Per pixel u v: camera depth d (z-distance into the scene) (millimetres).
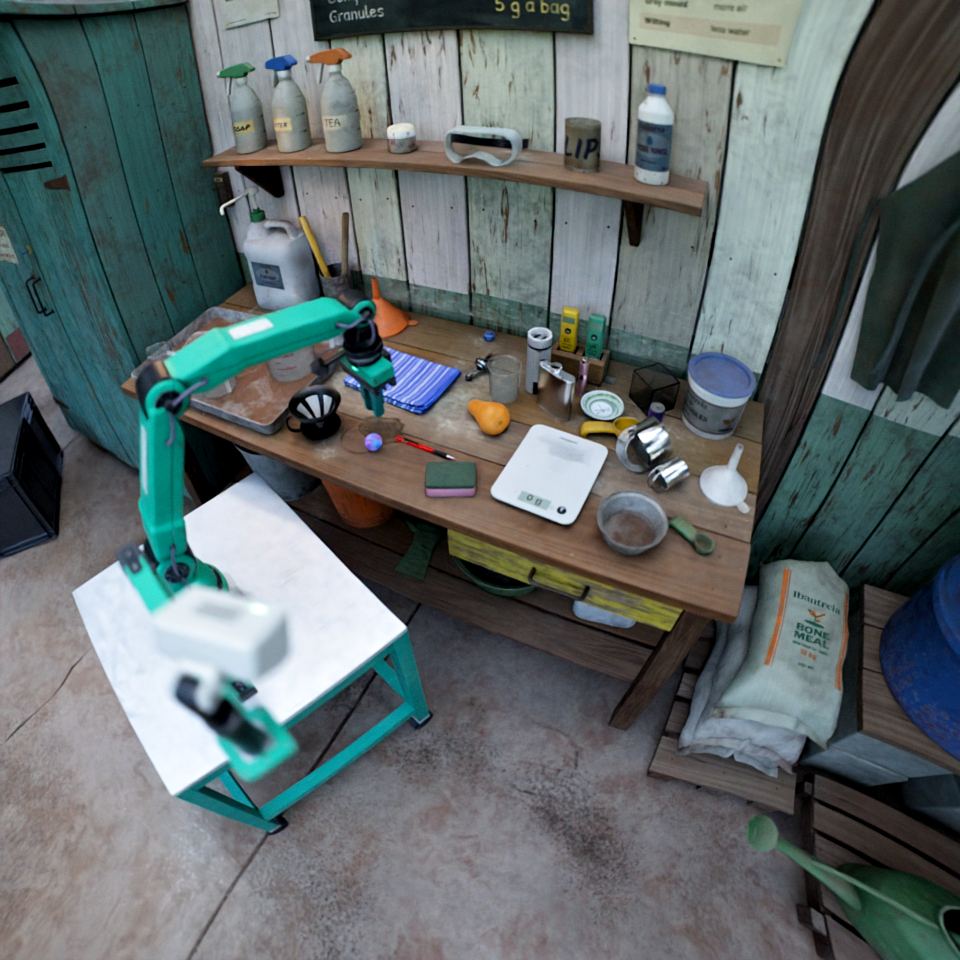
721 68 801
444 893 1103
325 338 872
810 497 1309
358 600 1100
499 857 1172
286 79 1133
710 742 1120
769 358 1205
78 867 1140
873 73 686
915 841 1040
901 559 1243
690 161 965
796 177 861
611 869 1109
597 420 1207
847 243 881
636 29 825
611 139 1019
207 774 826
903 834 1048
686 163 972
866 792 1151
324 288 1533
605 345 1366
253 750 414
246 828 1239
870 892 865
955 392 857
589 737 1419
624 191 912
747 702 1026
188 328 1560
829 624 1060
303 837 1228
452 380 1310
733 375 1093
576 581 1026
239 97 1199
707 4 733
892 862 1016
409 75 1116
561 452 1120
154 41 1145
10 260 1609
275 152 1271
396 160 1097
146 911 1072
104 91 1086
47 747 1372
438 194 1305
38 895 1109
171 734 874
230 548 1208
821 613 1081
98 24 1000
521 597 1549
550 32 912
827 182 831
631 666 1356
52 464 2247
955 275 720
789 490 1335
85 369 1793
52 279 1497
